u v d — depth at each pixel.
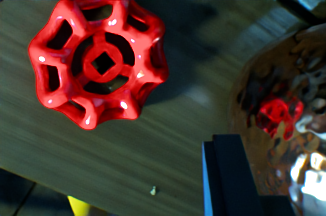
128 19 0.218
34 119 0.223
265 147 0.187
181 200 0.260
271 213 0.081
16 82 0.215
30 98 0.219
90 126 0.211
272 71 0.196
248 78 0.210
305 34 0.203
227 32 0.233
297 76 0.183
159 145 0.245
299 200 0.175
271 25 0.238
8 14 0.204
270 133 0.185
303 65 0.185
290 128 0.177
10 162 0.227
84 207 0.434
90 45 0.209
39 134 0.226
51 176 0.235
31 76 0.216
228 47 0.236
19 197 1.155
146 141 0.242
